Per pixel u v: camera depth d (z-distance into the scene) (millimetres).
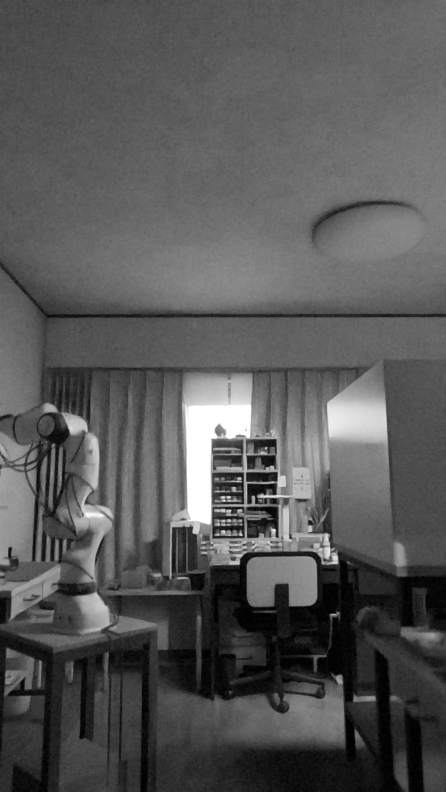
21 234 2953
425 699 1157
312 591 3024
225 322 4274
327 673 3520
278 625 2967
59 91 1912
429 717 1106
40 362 4095
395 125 2100
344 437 2325
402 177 2446
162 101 1964
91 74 1836
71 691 3227
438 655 1211
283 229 2918
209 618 3909
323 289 3775
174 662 3775
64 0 1561
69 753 1879
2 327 3348
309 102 1974
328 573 3198
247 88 1904
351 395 2208
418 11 1605
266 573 3014
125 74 1837
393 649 1343
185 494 3956
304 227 2897
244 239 3029
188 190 2538
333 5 1583
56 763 1592
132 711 2922
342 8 1593
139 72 1829
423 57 1774
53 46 1721
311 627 3054
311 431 4089
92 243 3064
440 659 1211
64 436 1943
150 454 4032
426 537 1709
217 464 3734
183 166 2353
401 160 2321
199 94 1931
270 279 3594
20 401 3661
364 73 1840
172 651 3861
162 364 4210
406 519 1717
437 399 1782
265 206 2684
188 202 2642
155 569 3663
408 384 1789
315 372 4158
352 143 2206
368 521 1978
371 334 4278
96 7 1584
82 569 1879
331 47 1732
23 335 3724
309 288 3755
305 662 3751
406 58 1778
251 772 2271
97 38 1692
